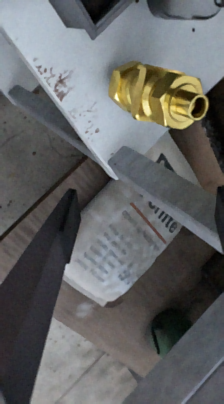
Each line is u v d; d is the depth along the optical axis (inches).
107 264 35.27
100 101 14.00
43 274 4.88
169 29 14.32
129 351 49.50
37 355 4.57
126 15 13.14
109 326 45.02
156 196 12.58
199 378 13.02
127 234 34.96
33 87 28.96
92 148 14.76
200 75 16.10
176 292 49.70
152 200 13.48
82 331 42.73
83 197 34.90
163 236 38.10
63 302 39.17
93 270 34.81
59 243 5.73
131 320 46.90
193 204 11.40
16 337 3.96
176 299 50.40
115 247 34.82
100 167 34.52
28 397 4.23
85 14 10.20
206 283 52.80
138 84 11.47
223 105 48.24
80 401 63.20
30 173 40.54
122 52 13.65
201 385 12.91
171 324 47.36
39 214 33.06
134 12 13.25
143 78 11.24
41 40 11.94
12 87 28.10
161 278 46.64
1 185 39.30
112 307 43.84
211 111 51.72
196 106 10.93
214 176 43.94
